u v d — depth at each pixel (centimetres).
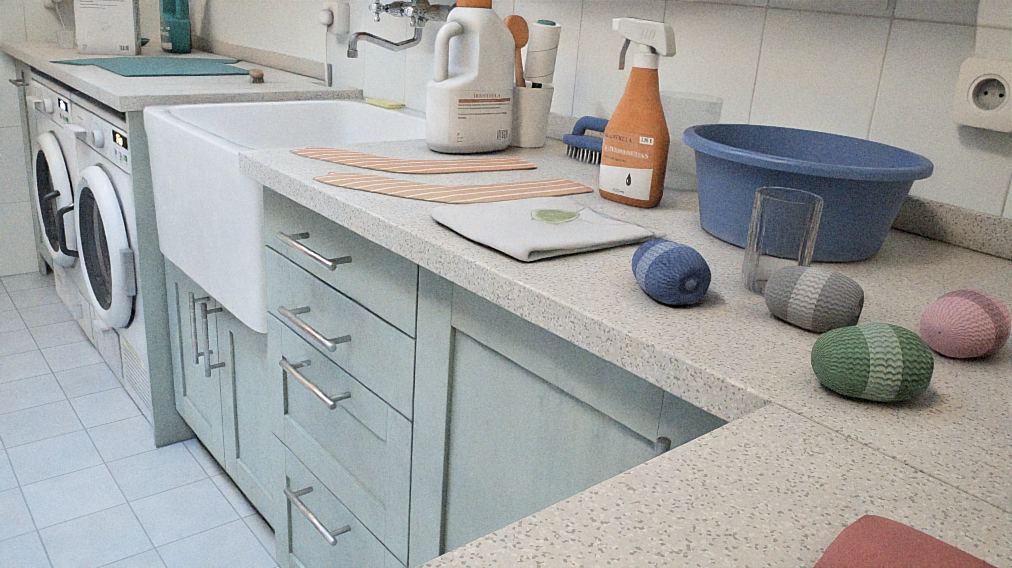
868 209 88.3
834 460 50.3
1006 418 57.4
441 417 99.7
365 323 110.9
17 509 179.6
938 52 102.9
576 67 153.9
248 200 137.5
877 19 108.4
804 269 71.3
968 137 101.9
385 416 111.0
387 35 202.4
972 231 102.0
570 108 157.0
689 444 51.0
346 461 125.0
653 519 43.2
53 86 242.5
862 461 50.4
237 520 183.3
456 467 100.4
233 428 174.4
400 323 103.6
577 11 151.2
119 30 260.9
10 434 208.5
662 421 71.3
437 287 95.6
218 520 182.7
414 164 124.6
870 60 110.1
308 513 128.2
